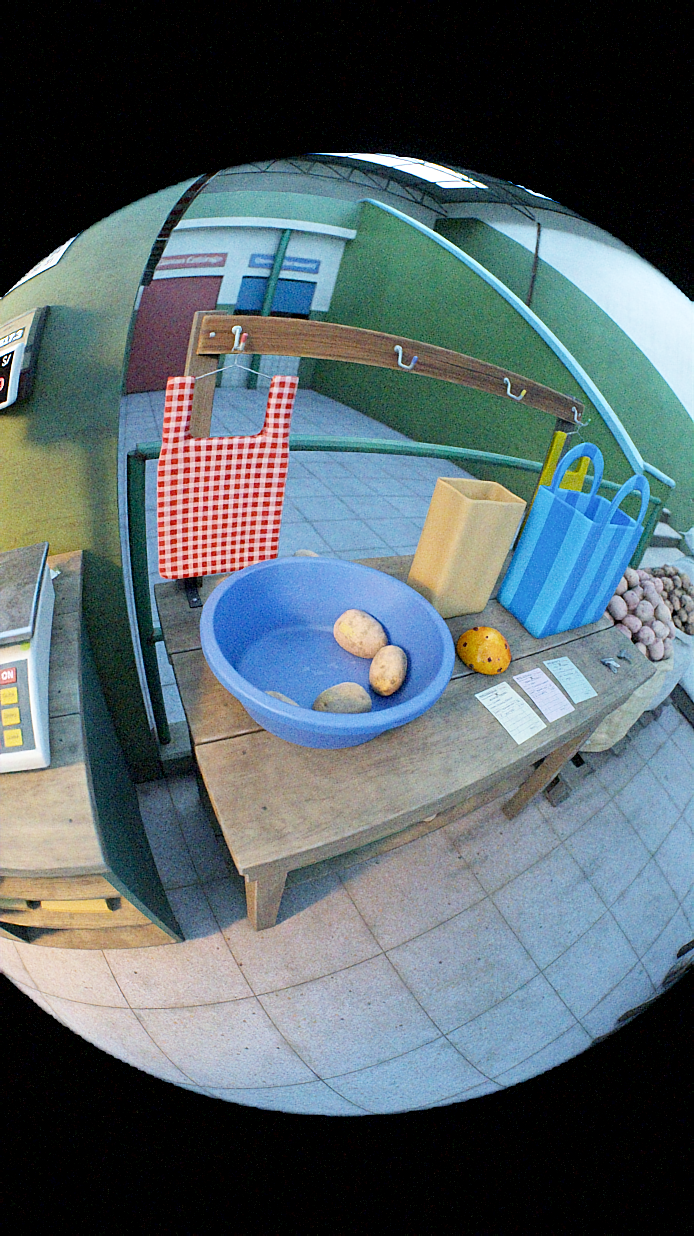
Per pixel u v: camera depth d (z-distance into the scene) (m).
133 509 0.776
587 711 0.750
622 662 0.909
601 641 0.959
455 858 1.262
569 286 4.296
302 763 0.571
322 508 3.067
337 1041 0.698
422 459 4.686
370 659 0.749
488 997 0.838
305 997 0.821
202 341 0.498
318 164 3.271
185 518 0.647
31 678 0.384
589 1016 0.648
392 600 0.734
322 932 1.007
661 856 1.254
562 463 0.795
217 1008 0.728
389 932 1.032
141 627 0.968
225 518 0.681
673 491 4.347
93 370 0.507
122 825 0.657
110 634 0.875
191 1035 0.609
